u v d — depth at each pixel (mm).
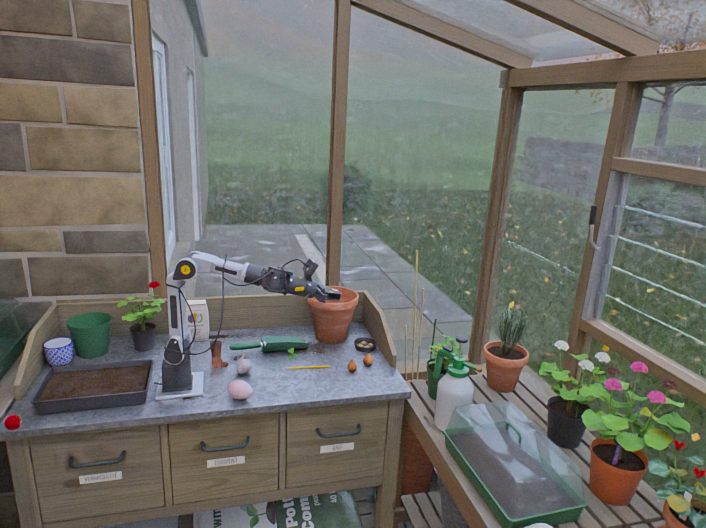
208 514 1993
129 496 1561
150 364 1686
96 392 1507
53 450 1455
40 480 1472
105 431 1478
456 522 1799
